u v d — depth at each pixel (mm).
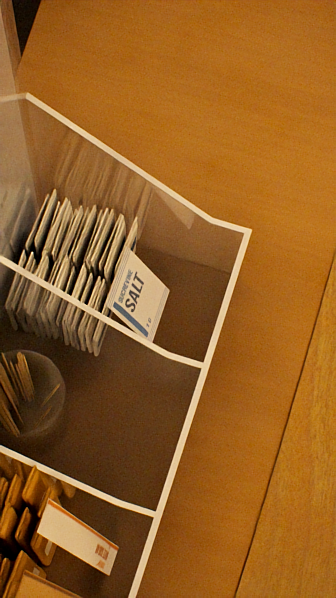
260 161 615
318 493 554
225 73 633
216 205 606
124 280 547
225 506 552
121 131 619
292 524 549
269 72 635
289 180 612
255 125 623
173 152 616
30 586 449
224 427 566
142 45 638
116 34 640
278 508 551
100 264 543
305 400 570
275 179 612
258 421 567
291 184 611
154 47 638
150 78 631
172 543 545
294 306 588
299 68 636
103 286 548
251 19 646
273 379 575
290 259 597
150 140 618
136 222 556
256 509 552
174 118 623
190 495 553
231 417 567
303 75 635
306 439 563
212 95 628
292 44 641
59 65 632
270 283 592
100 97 626
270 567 541
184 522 549
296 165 615
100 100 625
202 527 548
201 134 620
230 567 542
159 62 635
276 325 584
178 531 547
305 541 546
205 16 646
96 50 636
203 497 553
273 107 627
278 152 618
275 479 556
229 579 540
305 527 549
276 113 626
